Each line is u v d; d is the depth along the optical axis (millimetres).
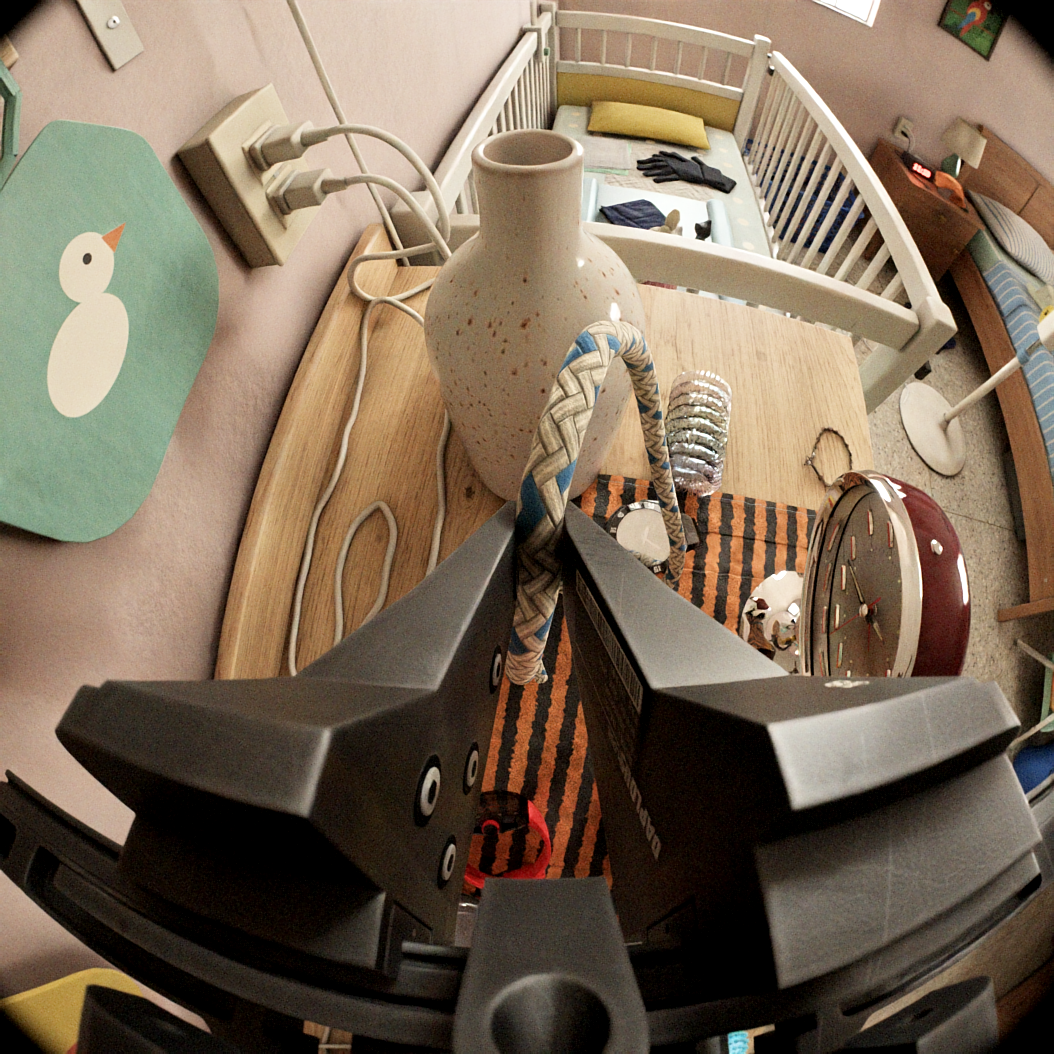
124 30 60
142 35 74
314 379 337
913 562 162
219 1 98
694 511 355
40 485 114
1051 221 796
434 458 382
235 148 167
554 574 93
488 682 72
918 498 184
